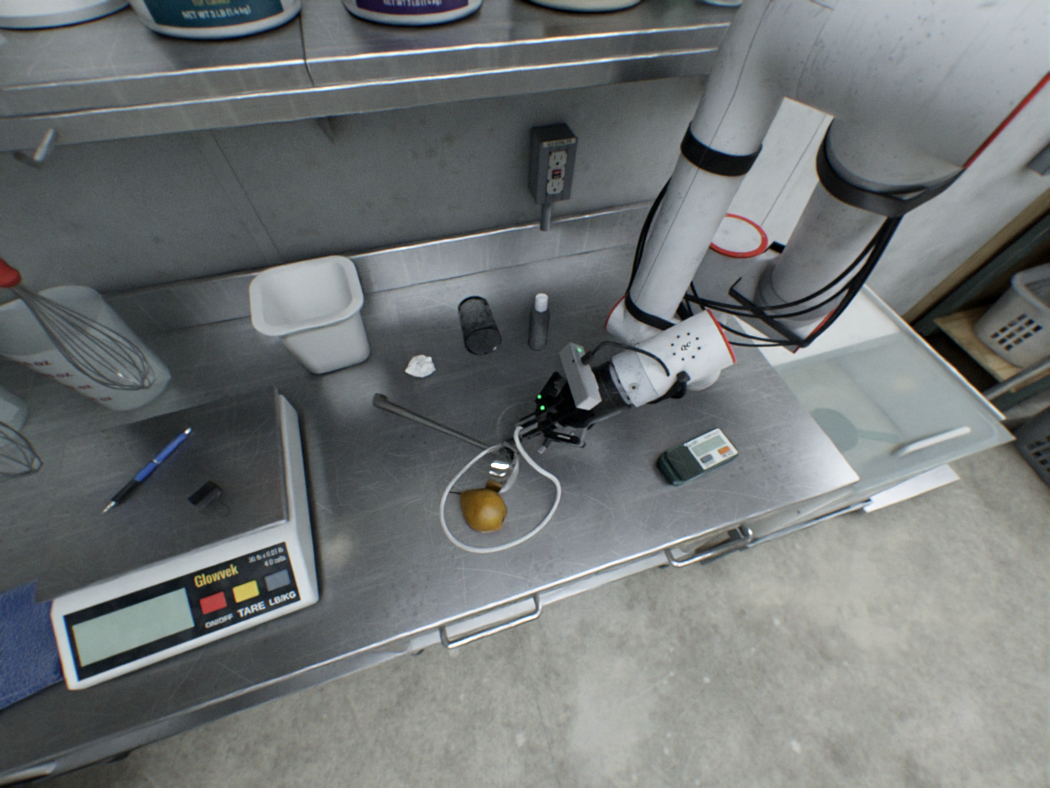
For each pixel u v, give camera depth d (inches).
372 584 23.94
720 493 27.46
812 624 55.60
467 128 28.34
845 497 37.24
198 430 24.37
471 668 51.85
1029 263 75.90
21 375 30.61
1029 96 10.23
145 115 14.46
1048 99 42.89
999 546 61.83
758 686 51.77
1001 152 47.59
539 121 29.40
